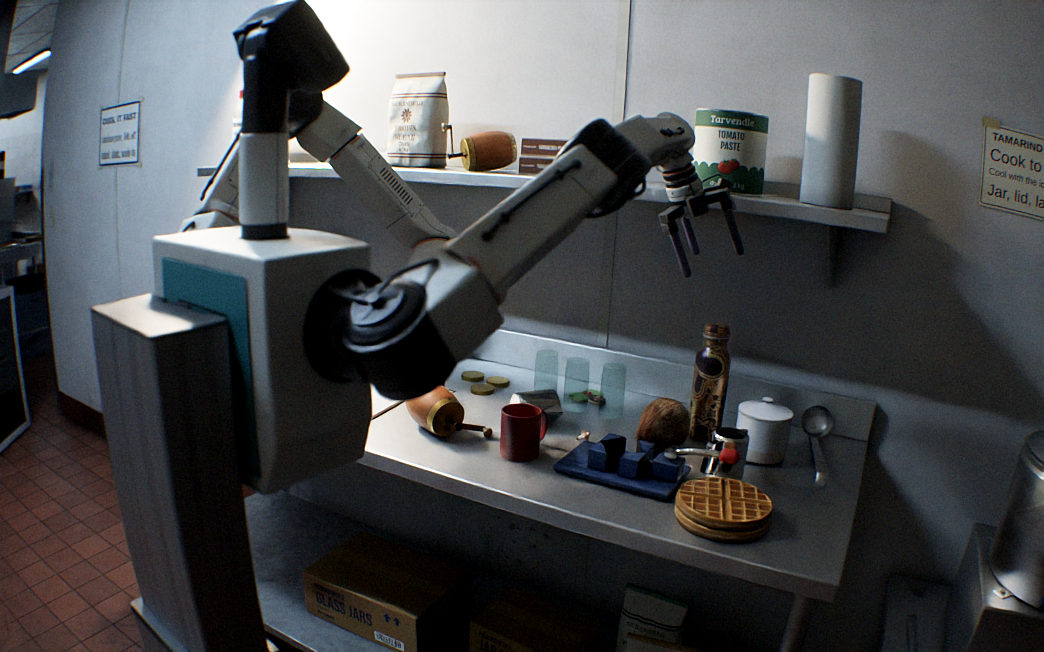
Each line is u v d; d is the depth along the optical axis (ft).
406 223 4.215
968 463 5.041
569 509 4.161
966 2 4.062
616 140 2.945
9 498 8.861
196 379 2.391
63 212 10.425
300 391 2.611
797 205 4.305
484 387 5.993
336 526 8.104
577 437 5.161
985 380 4.828
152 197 8.921
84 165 9.751
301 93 3.740
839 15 4.613
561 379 6.425
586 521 4.095
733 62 5.120
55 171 10.350
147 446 2.444
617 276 6.082
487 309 2.586
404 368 2.444
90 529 8.519
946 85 4.382
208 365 2.421
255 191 2.701
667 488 4.346
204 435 2.468
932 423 5.121
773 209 4.381
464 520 7.629
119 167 9.209
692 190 4.143
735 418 5.717
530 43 5.851
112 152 9.218
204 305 2.675
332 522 8.182
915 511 5.349
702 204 4.149
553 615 6.068
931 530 5.314
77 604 6.942
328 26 6.789
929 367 5.032
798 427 5.589
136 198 9.130
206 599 2.604
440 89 5.760
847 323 5.268
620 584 6.905
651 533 3.936
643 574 6.749
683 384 5.971
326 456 2.888
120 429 2.615
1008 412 4.785
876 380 5.266
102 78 9.048
